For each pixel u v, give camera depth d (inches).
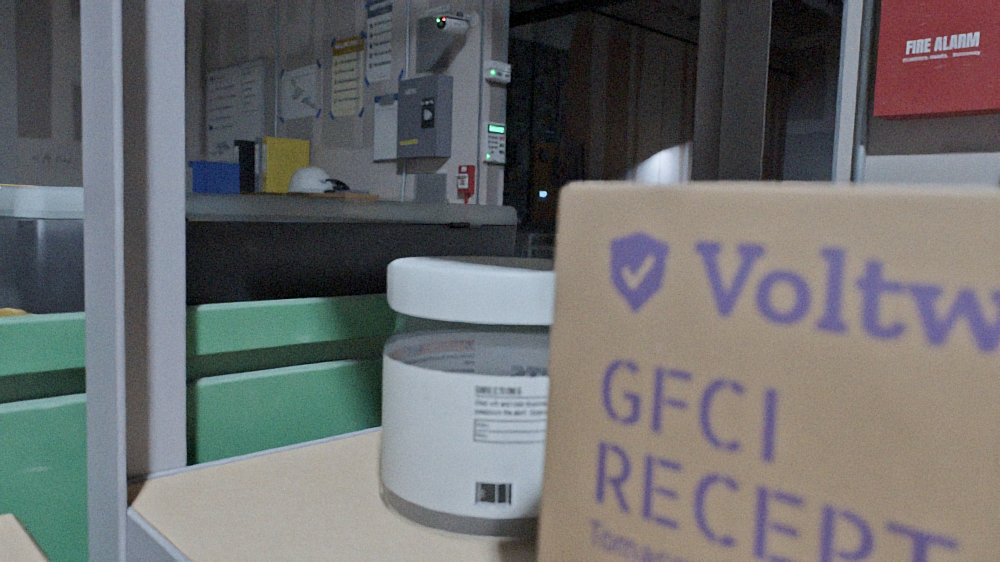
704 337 5.48
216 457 13.99
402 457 10.58
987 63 70.55
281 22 176.03
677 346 5.64
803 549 5.02
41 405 11.94
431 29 136.18
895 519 4.62
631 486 5.95
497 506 10.01
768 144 430.97
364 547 9.90
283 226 18.76
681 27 361.76
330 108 161.99
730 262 5.33
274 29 178.63
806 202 4.94
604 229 6.10
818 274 4.89
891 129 80.79
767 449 5.16
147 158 11.76
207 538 10.01
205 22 206.32
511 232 24.69
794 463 5.04
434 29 135.57
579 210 6.28
